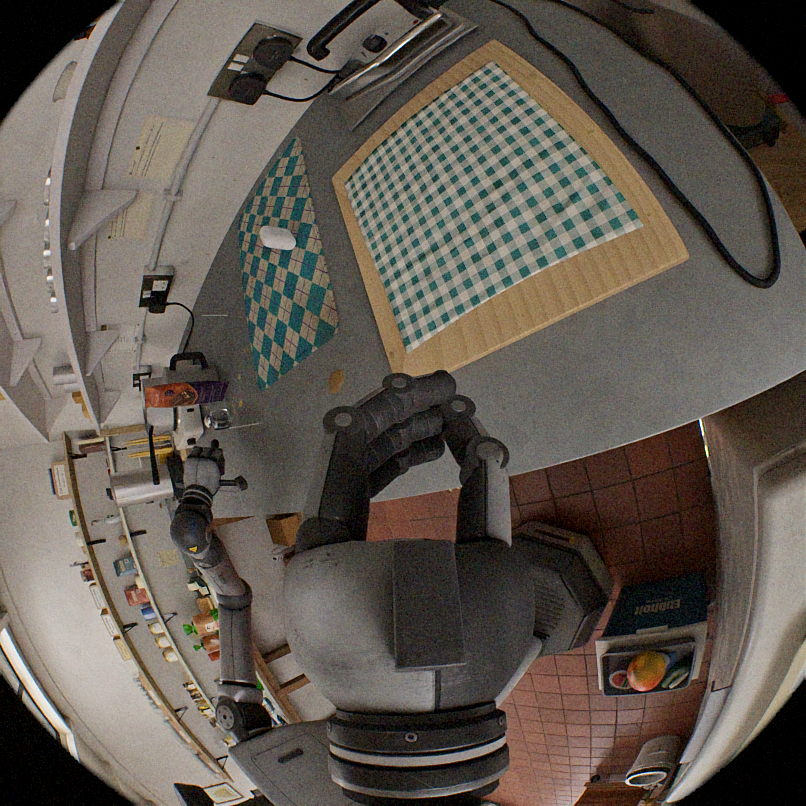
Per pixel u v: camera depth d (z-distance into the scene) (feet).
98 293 2.019
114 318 2.461
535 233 0.729
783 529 0.425
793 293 0.323
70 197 0.794
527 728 3.884
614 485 3.191
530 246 0.743
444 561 0.233
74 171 0.698
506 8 0.567
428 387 0.526
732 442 1.033
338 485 0.376
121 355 3.129
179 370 2.229
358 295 1.237
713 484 2.013
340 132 1.233
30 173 0.587
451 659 0.176
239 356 2.091
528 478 3.918
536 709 3.799
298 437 1.637
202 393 2.150
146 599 4.448
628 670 1.733
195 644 4.989
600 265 0.640
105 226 1.472
